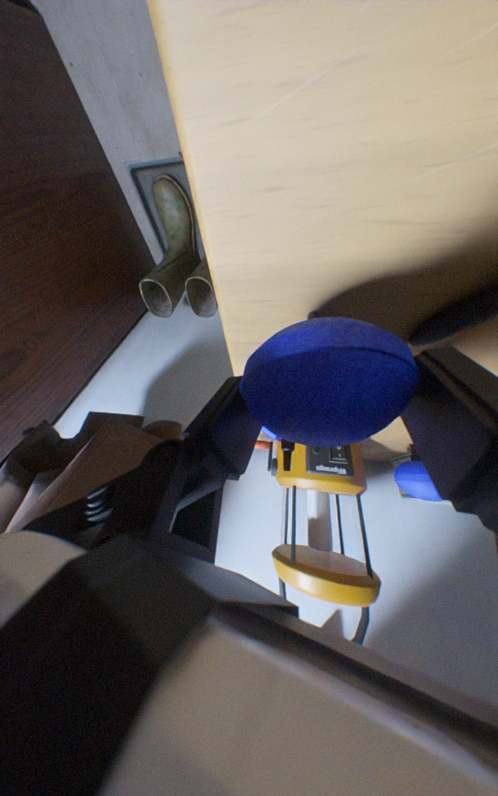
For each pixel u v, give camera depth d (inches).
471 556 10.61
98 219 20.80
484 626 9.18
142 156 20.67
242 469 2.63
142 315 29.61
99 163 20.27
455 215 2.11
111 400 19.99
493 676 8.37
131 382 21.26
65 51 15.95
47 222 16.46
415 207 2.09
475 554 10.64
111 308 23.57
